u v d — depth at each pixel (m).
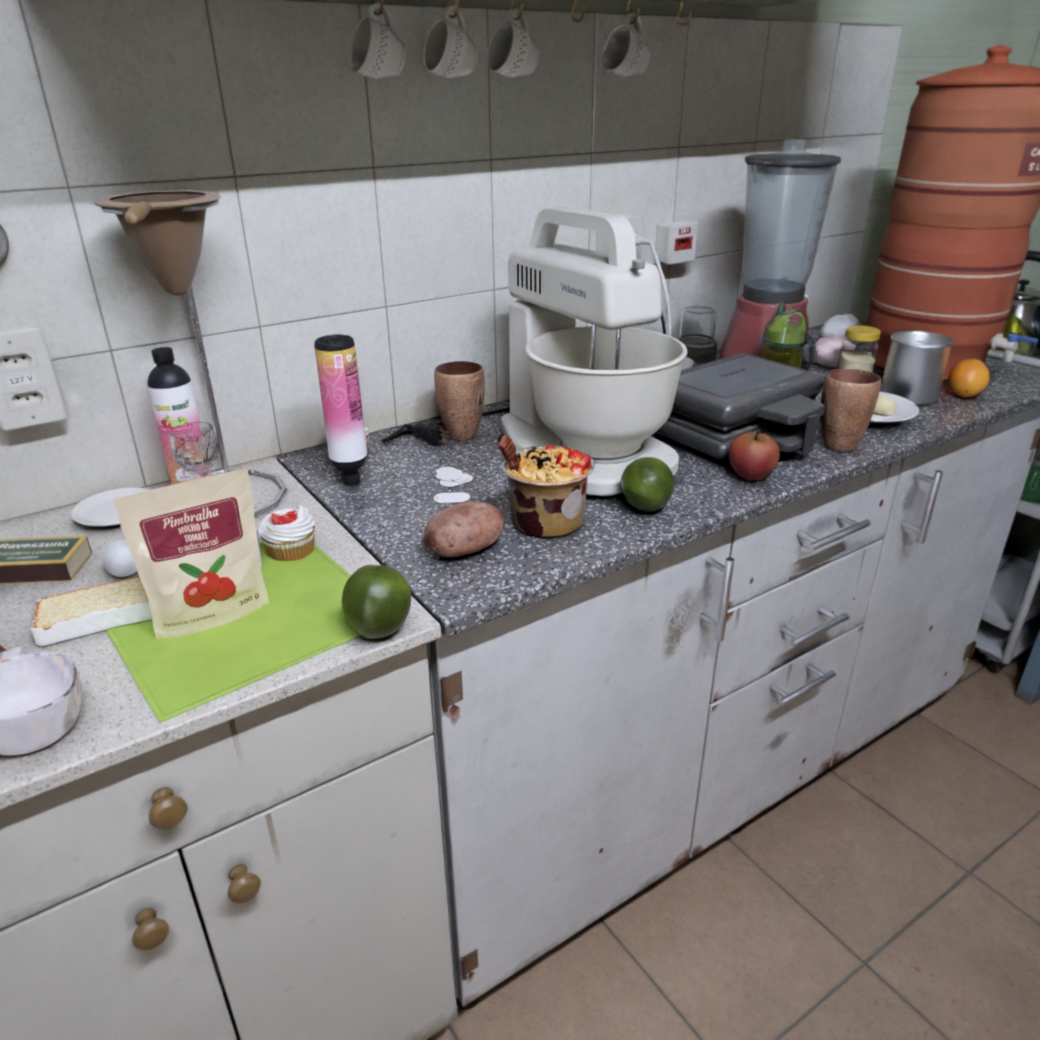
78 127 0.943
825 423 1.219
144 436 1.124
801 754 1.560
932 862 1.585
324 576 0.933
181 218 0.907
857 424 1.193
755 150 1.546
